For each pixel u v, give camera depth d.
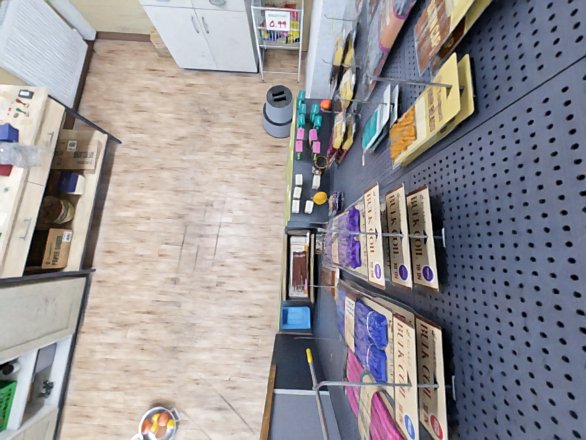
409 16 0.493
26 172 1.462
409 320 0.415
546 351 0.247
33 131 1.489
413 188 0.438
